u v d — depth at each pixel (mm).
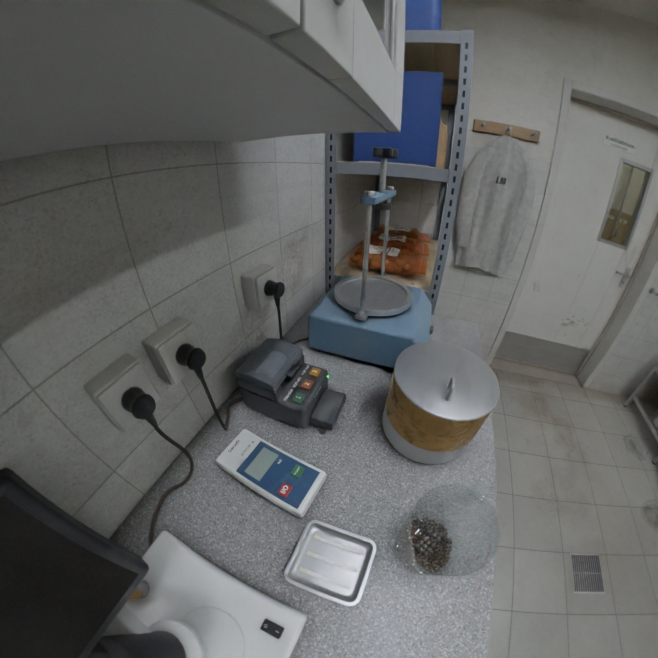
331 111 212
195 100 140
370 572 280
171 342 346
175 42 61
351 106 192
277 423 519
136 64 69
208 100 146
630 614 369
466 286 1667
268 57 91
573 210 1218
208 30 59
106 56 54
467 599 228
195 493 372
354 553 305
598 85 690
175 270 373
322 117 240
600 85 684
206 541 304
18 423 166
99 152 204
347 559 297
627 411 1344
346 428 513
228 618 195
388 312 631
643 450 1033
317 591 250
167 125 194
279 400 484
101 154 207
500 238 1373
